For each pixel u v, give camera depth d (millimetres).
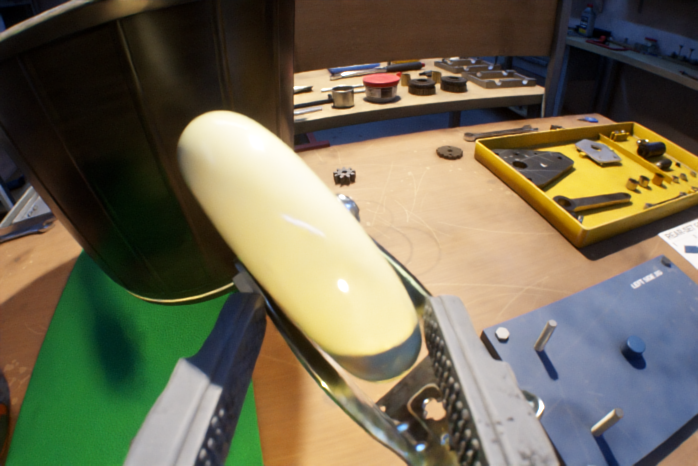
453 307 103
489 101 779
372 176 500
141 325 308
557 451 188
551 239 368
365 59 652
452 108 768
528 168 468
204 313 318
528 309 297
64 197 211
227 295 335
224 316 98
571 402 213
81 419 229
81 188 204
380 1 586
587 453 182
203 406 67
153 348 287
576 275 322
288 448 221
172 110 194
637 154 507
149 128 191
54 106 159
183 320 312
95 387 254
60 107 161
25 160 188
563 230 367
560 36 686
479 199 438
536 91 812
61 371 264
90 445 212
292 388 259
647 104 1849
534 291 313
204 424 62
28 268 393
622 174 467
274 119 270
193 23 170
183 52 177
